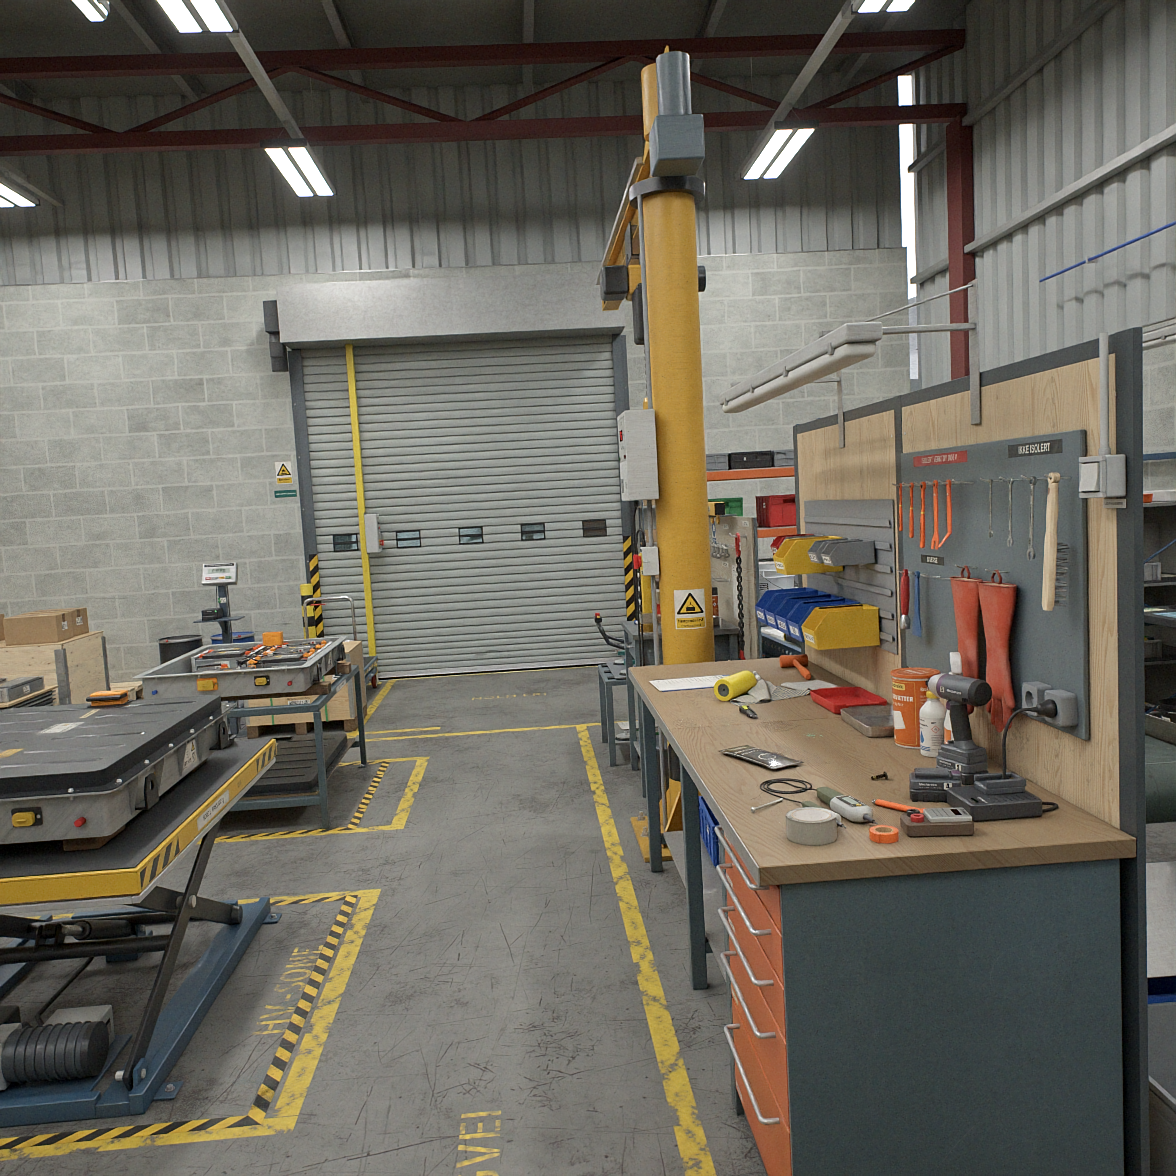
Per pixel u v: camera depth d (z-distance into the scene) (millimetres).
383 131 8274
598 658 9829
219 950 3732
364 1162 2531
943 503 2776
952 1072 2031
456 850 4785
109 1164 2585
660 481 4563
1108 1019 2042
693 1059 2904
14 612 9518
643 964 3509
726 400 3684
